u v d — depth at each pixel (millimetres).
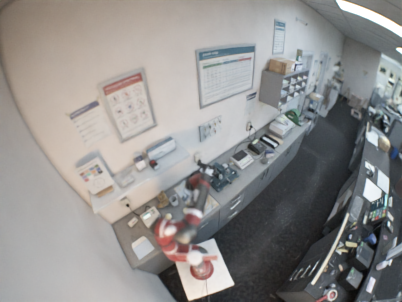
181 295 1605
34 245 300
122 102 974
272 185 2780
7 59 281
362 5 548
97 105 869
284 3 1295
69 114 762
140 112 1106
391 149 3105
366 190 1421
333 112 4661
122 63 833
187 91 1279
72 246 566
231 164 1860
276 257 1881
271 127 2345
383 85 5033
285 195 2603
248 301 1487
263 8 1195
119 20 653
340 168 2878
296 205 2435
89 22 547
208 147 1872
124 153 1196
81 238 711
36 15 280
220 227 2167
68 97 709
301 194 2574
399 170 2456
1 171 264
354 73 4660
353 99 4895
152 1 685
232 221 2368
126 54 815
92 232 916
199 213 826
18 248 208
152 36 845
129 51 815
